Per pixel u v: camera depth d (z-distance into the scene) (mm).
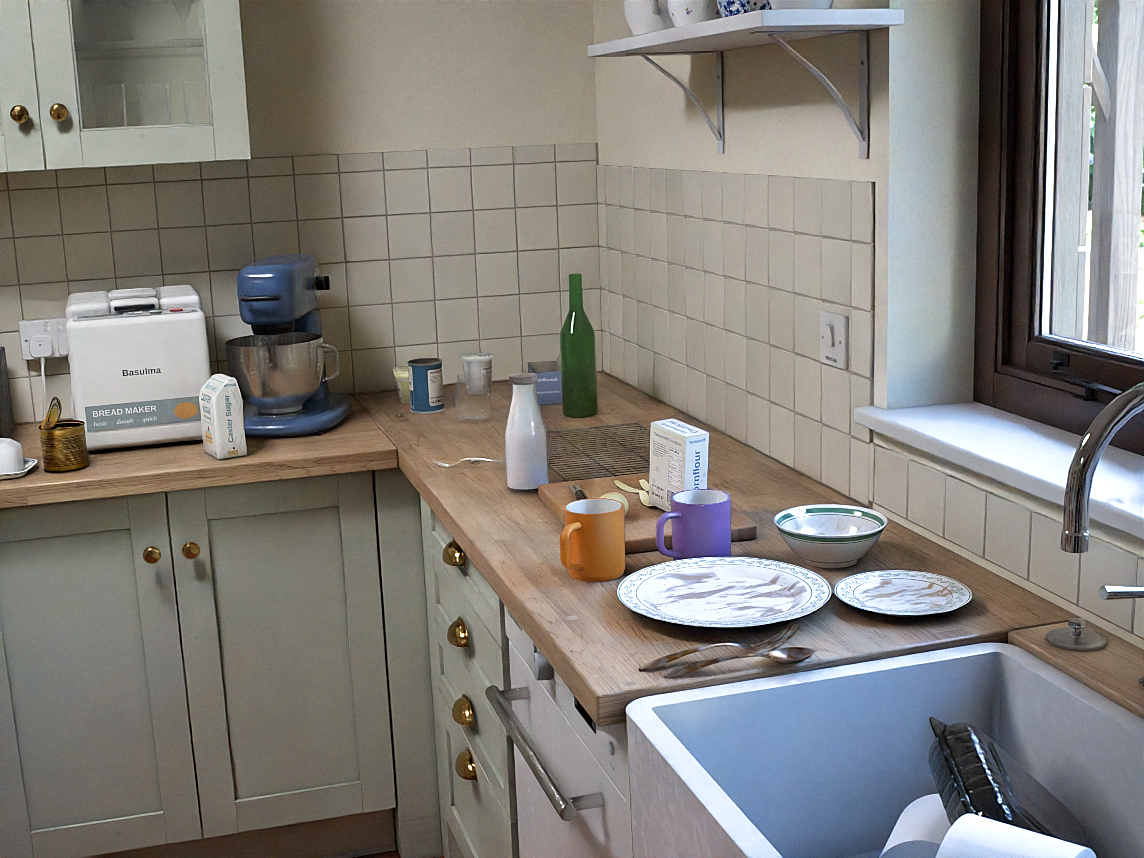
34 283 3057
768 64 2401
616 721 1534
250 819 2835
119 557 2665
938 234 2087
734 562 1885
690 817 1328
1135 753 1397
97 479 2576
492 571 1983
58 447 2616
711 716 1532
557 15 3273
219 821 2817
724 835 1242
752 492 2311
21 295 3053
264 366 2815
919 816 1481
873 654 1611
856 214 2135
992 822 1237
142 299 2827
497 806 2332
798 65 2291
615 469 2498
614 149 3242
